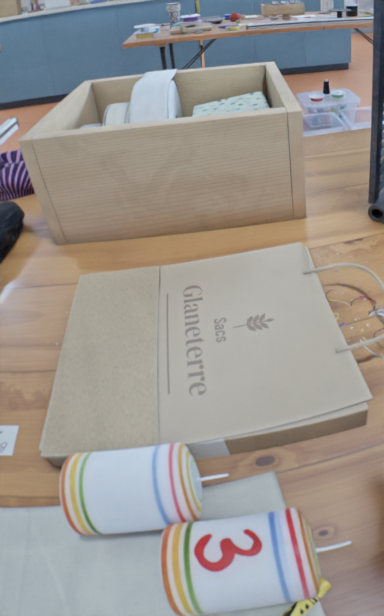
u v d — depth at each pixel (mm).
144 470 154
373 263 388
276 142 421
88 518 128
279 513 145
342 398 223
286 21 2198
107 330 266
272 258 358
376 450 208
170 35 1893
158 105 479
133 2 3280
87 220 400
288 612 111
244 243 421
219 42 3649
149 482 148
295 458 204
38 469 171
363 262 390
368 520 164
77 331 261
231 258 358
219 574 109
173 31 1913
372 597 121
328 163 597
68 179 378
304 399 223
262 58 3828
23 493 152
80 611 97
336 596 122
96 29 3258
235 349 260
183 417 206
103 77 3428
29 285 335
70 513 127
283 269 344
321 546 150
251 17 2432
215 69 598
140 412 204
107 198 397
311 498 179
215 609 99
